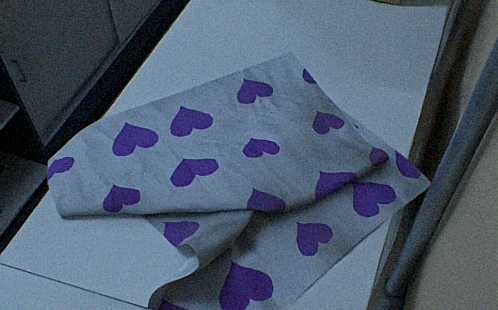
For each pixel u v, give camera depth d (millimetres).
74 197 463
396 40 599
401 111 536
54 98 2364
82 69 2501
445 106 776
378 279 1111
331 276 429
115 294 419
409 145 510
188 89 550
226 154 480
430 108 1137
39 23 2131
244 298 416
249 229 453
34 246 443
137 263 434
